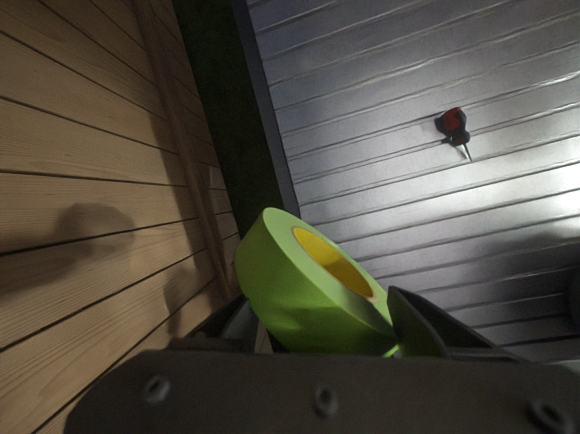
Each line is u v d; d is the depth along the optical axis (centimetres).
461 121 34.6
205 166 107.5
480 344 7.6
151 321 55.0
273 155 42.0
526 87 36.2
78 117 49.4
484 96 36.8
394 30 36.9
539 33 35.0
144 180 64.5
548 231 38.7
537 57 36.4
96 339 42.0
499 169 38.1
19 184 36.5
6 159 35.7
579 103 36.7
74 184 44.9
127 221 55.2
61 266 39.3
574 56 34.9
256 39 39.3
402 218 40.9
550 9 34.4
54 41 48.5
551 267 40.5
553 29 34.7
